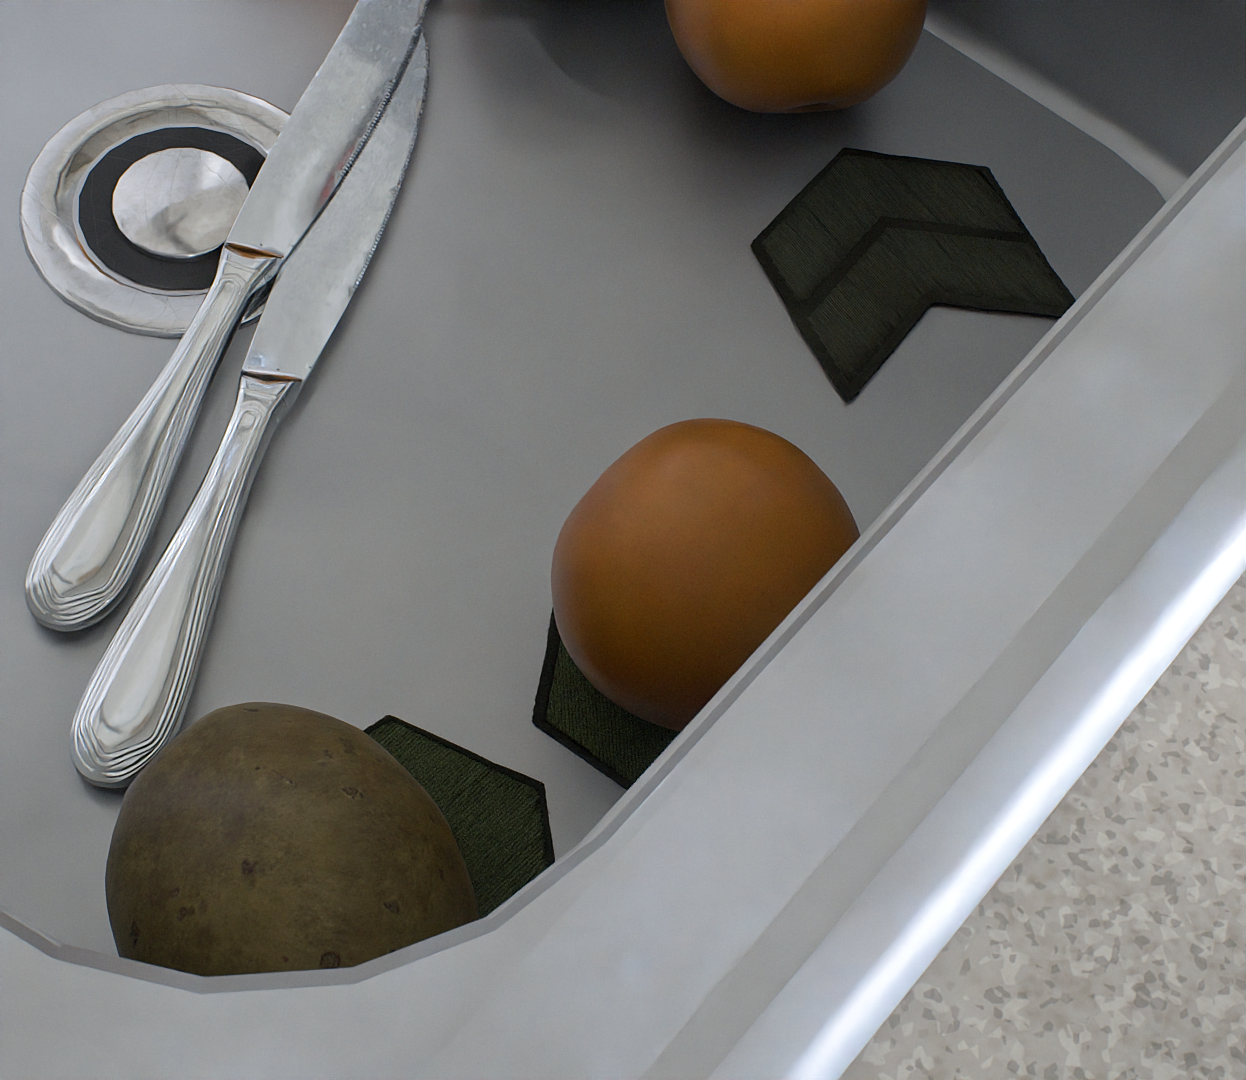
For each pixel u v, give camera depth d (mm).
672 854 277
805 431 592
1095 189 639
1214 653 299
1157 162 643
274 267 593
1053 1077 270
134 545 550
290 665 548
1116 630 295
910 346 608
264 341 585
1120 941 279
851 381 599
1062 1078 270
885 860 277
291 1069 261
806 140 640
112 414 578
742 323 607
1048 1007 274
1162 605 298
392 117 625
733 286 613
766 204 627
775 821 280
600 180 627
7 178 611
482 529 570
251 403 572
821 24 589
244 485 562
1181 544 302
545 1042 264
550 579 565
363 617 556
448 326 599
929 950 275
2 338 586
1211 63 612
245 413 570
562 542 517
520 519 573
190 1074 259
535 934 271
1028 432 311
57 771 530
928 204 630
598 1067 263
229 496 558
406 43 634
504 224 617
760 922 274
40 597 542
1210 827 287
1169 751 292
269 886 448
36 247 599
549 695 549
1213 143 626
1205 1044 273
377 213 609
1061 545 303
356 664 549
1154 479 309
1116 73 636
